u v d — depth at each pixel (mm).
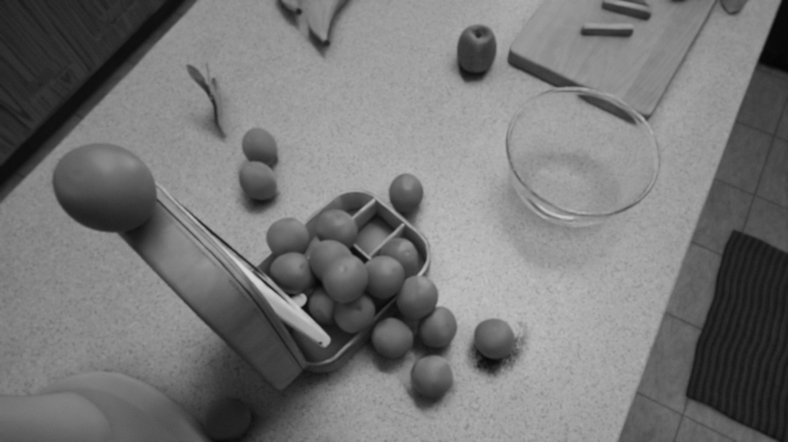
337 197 573
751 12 750
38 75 1535
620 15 712
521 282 586
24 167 1694
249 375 540
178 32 710
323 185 626
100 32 1653
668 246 608
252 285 289
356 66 696
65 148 637
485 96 683
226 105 667
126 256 586
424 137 656
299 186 625
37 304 563
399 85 686
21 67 1483
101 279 575
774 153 1787
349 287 450
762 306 1571
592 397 540
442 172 637
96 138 644
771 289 1592
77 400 482
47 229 596
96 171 234
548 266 594
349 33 718
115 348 547
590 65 678
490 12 739
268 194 593
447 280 585
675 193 635
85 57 1639
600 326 569
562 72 672
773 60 1913
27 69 1500
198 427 494
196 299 270
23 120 1553
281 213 611
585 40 694
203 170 630
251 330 309
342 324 494
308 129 656
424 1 744
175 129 652
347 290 451
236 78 684
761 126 1829
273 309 315
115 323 557
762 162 1773
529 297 580
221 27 716
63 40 1554
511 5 745
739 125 1828
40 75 1541
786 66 1910
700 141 665
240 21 721
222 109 655
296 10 695
